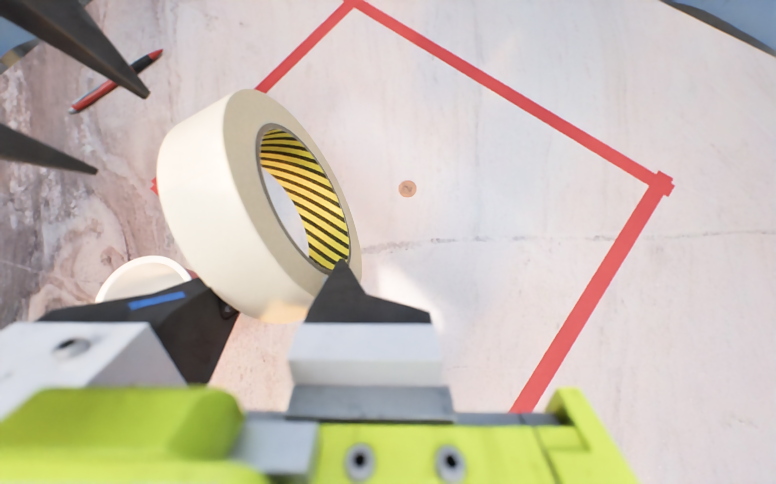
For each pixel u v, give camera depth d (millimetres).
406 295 299
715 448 260
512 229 312
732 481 254
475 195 322
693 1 366
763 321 283
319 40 377
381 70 363
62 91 372
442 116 346
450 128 342
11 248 325
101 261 318
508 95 349
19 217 334
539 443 58
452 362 283
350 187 329
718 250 299
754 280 292
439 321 292
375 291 301
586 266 300
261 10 392
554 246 306
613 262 300
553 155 330
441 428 61
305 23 384
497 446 58
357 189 328
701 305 288
